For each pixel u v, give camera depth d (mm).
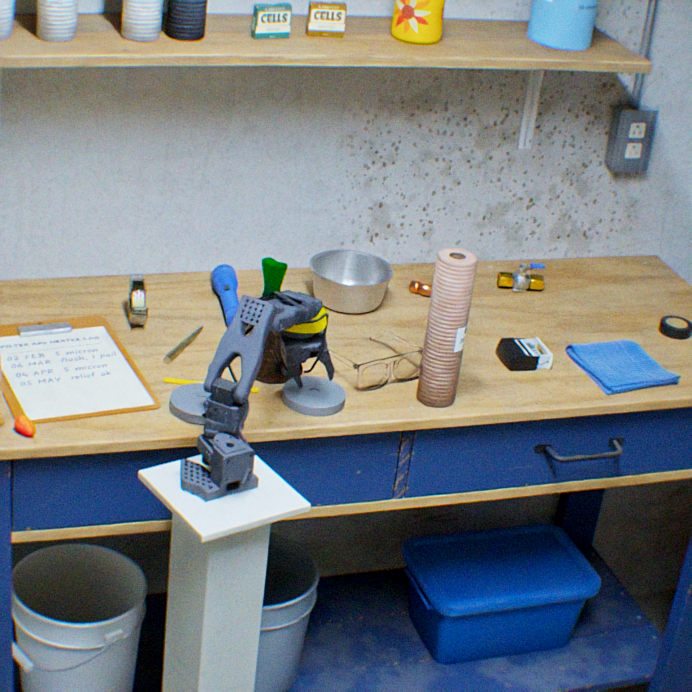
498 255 2958
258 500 2063
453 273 2300
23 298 2578
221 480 2031
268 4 2409
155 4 2322
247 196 2722
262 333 2075
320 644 2923
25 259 2634
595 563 3276
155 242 2704
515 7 2721
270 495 2077
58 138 2552
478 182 2867
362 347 2561
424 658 2920
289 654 2725
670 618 2869
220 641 2137
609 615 3109
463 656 2910
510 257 2970
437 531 3233
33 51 2244
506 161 2866
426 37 2496
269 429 2287
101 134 2575
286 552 2829
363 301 2647
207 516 2013
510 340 2578
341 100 2695
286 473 2371
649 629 3078
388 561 3227
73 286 2641
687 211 3062
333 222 2805
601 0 2771
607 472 2595
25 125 2521
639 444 2590
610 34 2811
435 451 2448
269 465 2354
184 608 2140
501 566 2946
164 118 2600
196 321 2576
